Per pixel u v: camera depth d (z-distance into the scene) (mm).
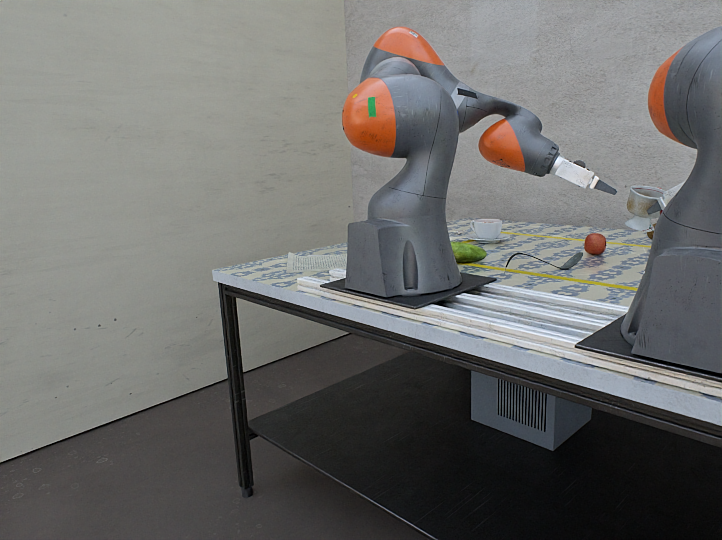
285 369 2807
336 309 1247
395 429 1696
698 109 710
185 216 2429
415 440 1629
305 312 1366
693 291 710
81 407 2217
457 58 2501
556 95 2217
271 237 2776
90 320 2197
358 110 1103
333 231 3073
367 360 2879
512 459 1512
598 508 1299
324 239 3033
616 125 2080
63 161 2052
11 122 1919
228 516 1700
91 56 2074
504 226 2211
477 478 1434
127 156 2217
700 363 720
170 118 2323
